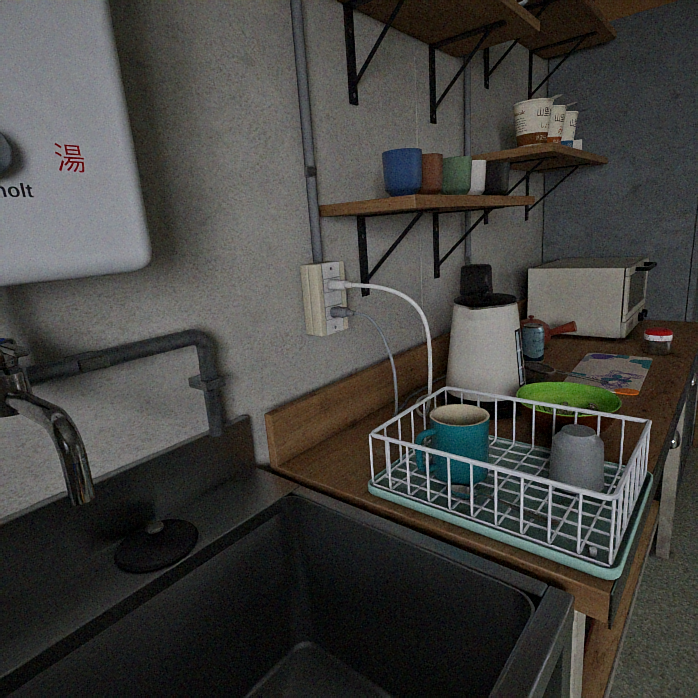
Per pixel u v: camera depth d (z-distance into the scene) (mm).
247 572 643
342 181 890
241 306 738
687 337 1344
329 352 912
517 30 1020
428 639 578
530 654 408
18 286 508
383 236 1009
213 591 602
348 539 629
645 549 1459
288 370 831
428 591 559
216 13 655
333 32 832
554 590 475
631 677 1277
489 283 1076
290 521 688
